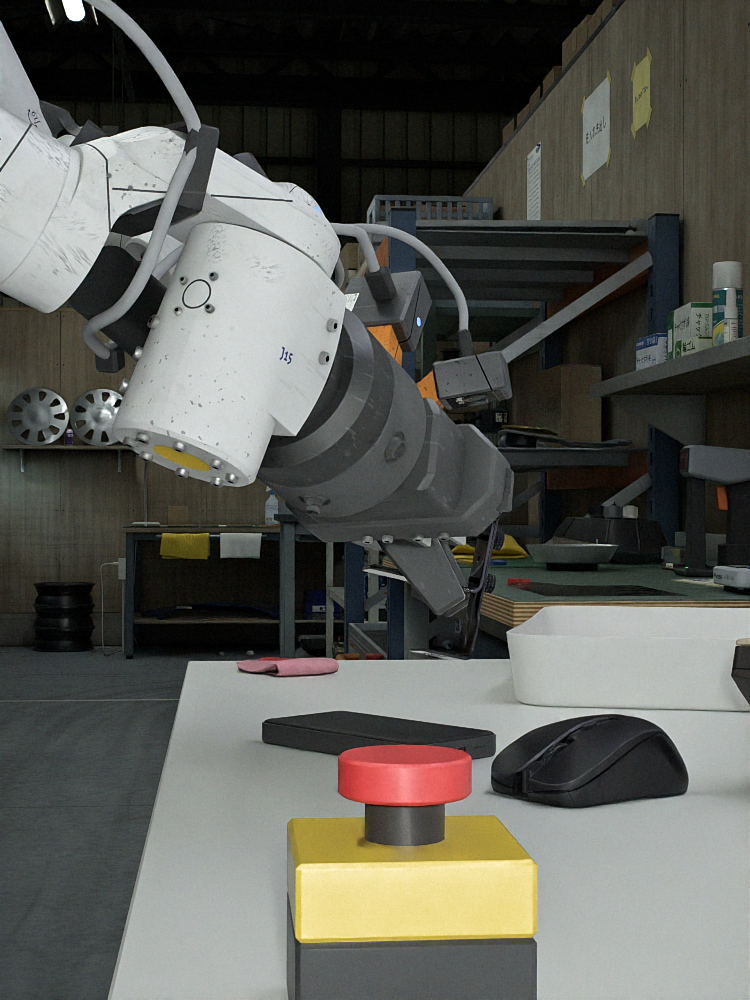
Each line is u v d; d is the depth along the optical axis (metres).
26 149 0.633
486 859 0.459
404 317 0.845
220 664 1.548
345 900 0.453
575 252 3.594
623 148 3.886
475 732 0.987
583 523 3.006
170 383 0.675
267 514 10.019
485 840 0.485
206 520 10.330
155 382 0.678
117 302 0.667
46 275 0.646
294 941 0.460
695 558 2.415
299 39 10.233
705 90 3.234
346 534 0.875
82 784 5.241
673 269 3.370
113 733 6.393
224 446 0.675
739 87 3.023
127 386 0.699
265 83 10.430
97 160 0.649
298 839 0.486
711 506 3.187
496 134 10.693
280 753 1.002
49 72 10.276
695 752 1.010
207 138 0.663
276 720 1.039
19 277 0.647
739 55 3.023
